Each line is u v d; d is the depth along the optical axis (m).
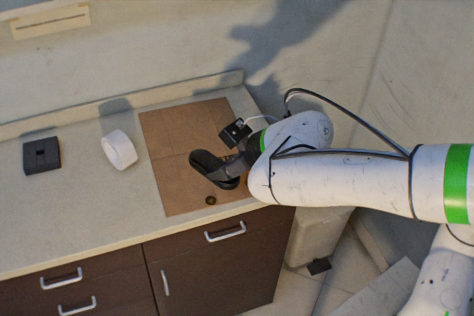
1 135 1.340
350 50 1.696
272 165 0.829
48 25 1.167
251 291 1.753
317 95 0.742
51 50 1.228
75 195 1.241
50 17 1.152
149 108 1.490
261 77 1.628
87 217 1.196
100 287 1.320
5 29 1.121
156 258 1.316
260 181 0.841
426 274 0.930
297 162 0.801
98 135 1.398
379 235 2.092
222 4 1.344
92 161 1.327
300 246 1.963
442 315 0.833
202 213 1.229
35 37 1.178
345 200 0.759
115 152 1.247
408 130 1.705
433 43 1.448
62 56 1.257
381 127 1.872
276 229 1.460
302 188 0.788
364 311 1.099
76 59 1.284
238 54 1.511
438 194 0.631
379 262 2.129
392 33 1.638
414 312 0.882
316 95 0.744
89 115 1.430
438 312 0.839
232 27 1.421
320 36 1.588
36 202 1.216
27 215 1.185
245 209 1.266
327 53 1.663
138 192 1.262
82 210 1.210
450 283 0.879
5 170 1.283
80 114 1.412
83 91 1.376
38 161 1.273
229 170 1.064
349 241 2.253
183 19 1.332
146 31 1.312
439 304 0.849
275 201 0.849
